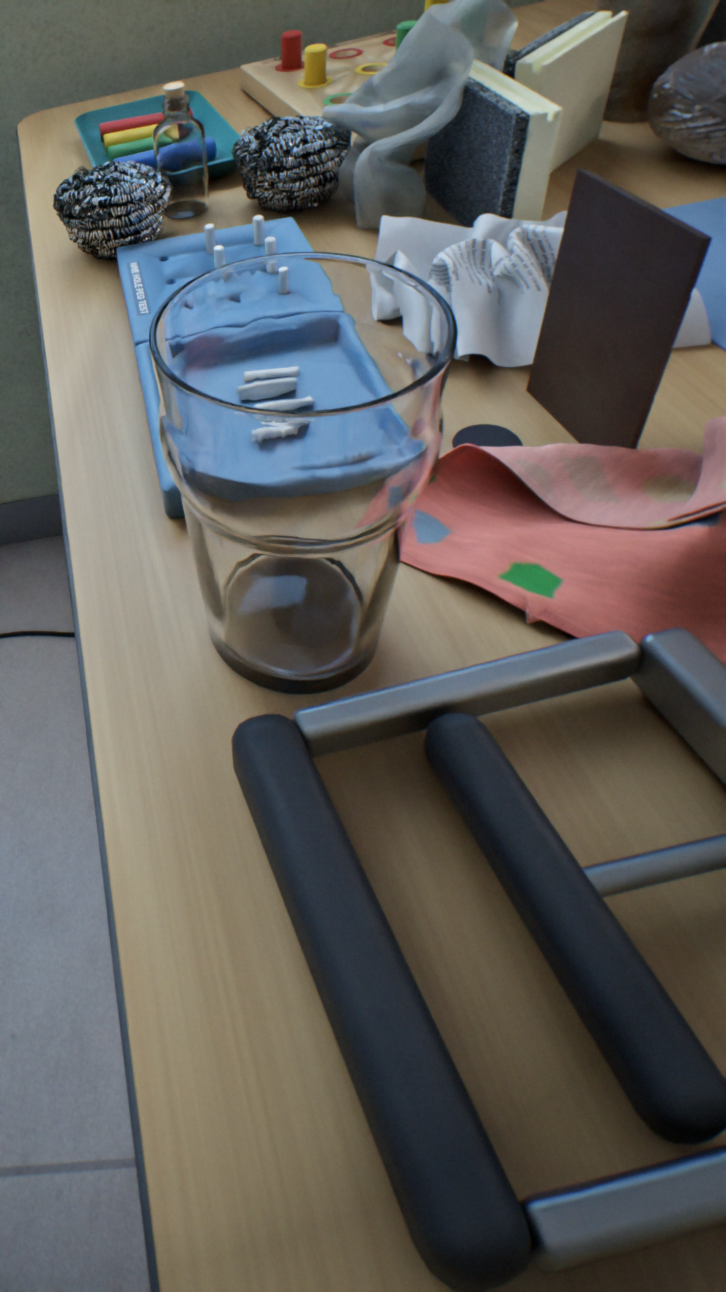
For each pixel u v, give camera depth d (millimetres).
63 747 1102
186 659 322
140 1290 684
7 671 1220
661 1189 167
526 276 396
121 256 556
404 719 264
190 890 255
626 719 266
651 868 217
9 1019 862
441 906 236
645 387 315
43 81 952
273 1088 212
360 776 271
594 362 343
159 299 501
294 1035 220
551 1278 176
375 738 269
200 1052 222
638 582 288
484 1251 163
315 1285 183
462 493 353
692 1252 173
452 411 399
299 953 235
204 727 298
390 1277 182
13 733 1135
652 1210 165
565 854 219
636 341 315
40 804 1045
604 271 325
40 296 580
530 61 505
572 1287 174
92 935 910
